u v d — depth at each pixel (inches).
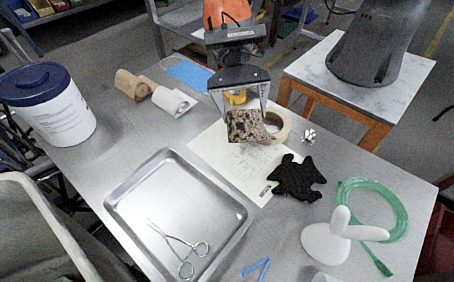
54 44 100.09
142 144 22.15
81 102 20.89
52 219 18.41
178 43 100.14
